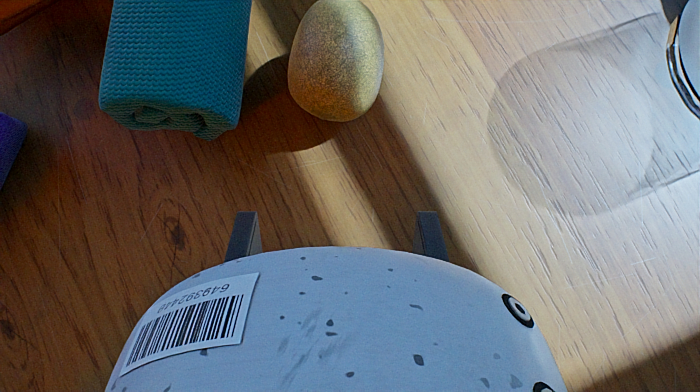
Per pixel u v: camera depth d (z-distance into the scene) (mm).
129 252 217
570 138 215
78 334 212
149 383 59
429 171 216
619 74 219
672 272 203
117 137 226
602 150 214
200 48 179
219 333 61
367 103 193
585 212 210
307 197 217
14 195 224
